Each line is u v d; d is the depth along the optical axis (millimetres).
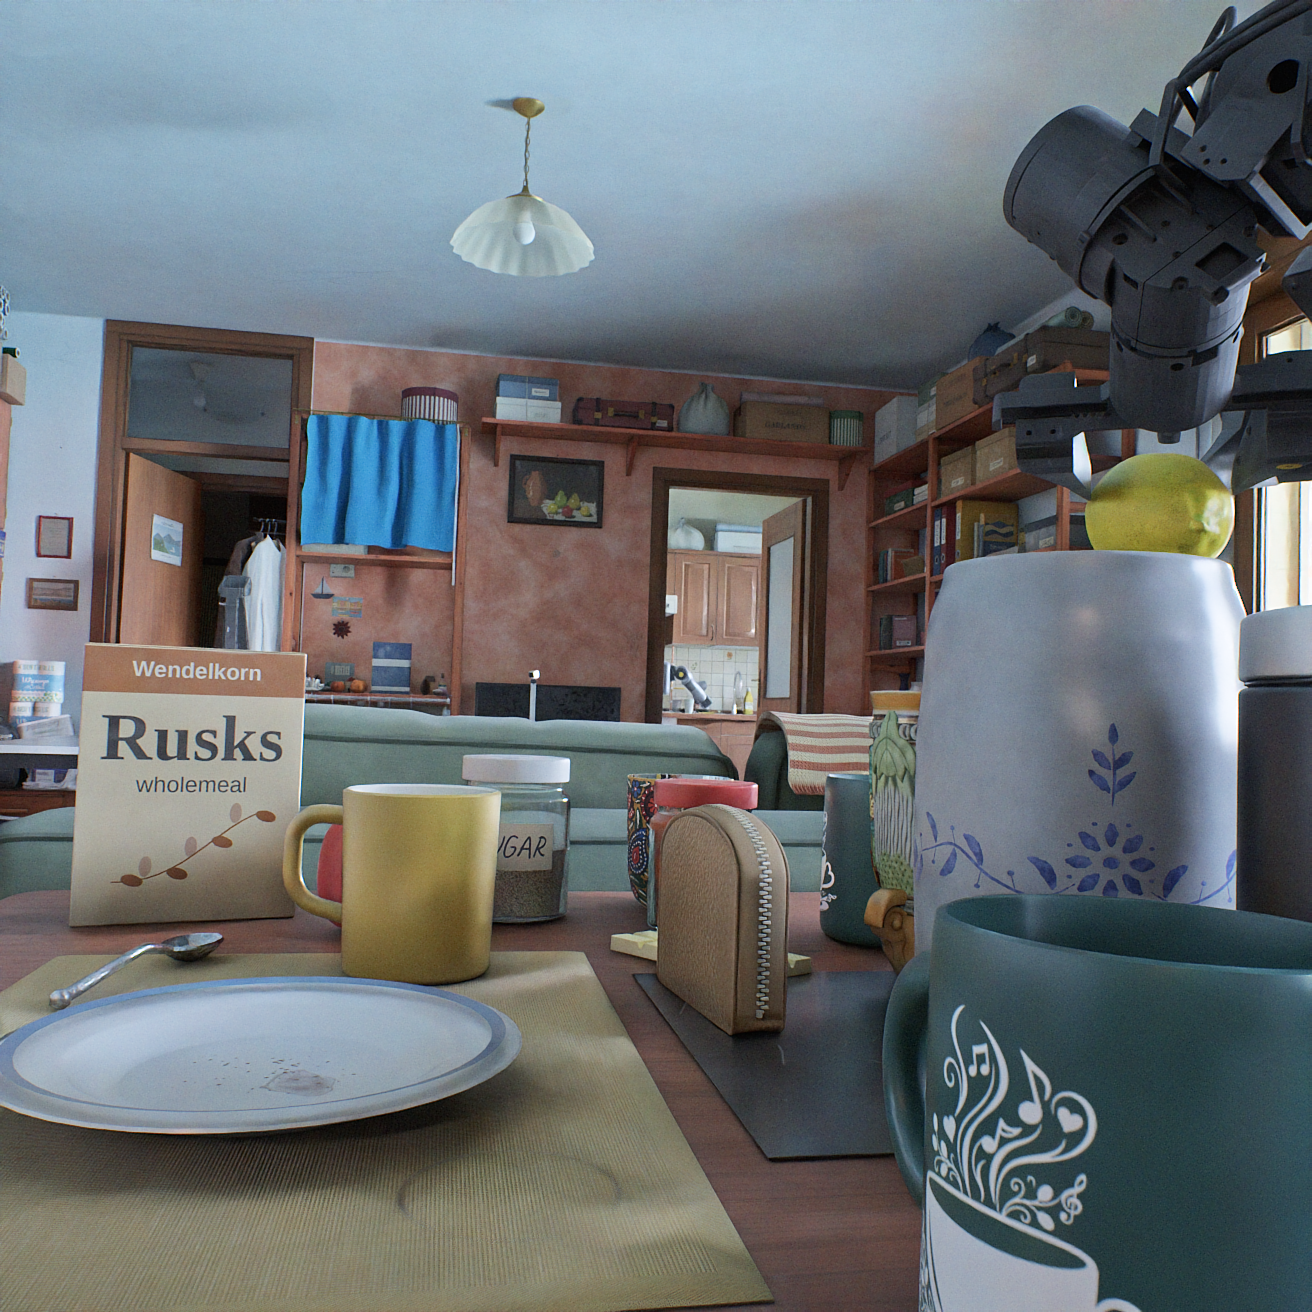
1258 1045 185
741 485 6400
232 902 739
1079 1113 193
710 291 5164
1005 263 4742
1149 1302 186
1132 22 3093
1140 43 3186
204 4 3146
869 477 6442
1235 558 4063
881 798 571
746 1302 280
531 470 6175
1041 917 265
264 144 3929
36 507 5725
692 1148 378
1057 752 351
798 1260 303
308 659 5937
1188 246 500
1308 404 580
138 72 3501
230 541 10286
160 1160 347
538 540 6180
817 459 6487
